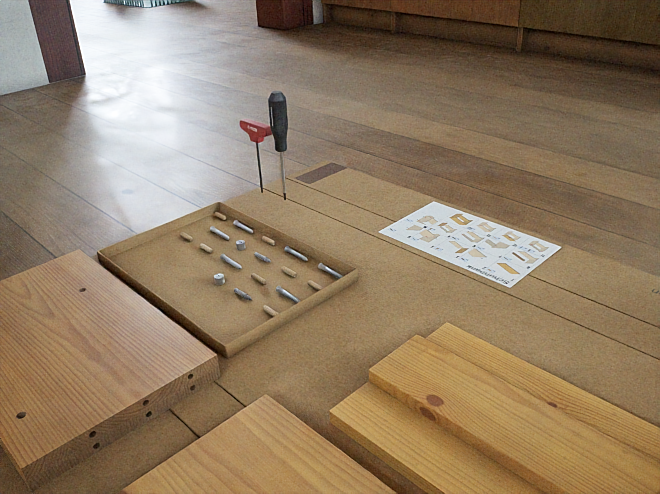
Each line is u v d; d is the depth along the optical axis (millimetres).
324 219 1110
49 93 1978
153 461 644
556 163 1307
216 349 795
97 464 643
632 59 1975
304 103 1755
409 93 1801
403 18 2571
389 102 1732
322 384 737
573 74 1921
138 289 922
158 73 2143
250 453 626
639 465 570
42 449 617
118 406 667
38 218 1176
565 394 680
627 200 1142
